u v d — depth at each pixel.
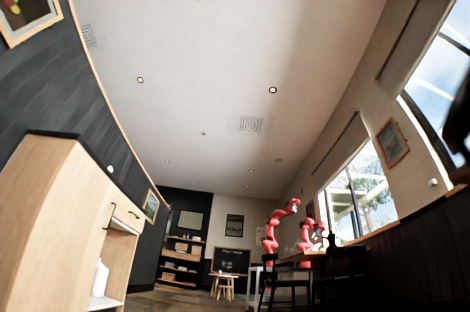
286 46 2.184
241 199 5.949
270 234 2.467
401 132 1.443
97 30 1.954
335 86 2.571
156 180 5.685
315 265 2.797
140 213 1.330
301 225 2.604
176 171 5.076
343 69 2.316
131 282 1.884
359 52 2.053
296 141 3.695
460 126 0.209
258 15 1.887
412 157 1.284
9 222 0.378
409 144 1.331
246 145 3.930
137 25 1.979
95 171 0.783
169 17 1.925
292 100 2.900
